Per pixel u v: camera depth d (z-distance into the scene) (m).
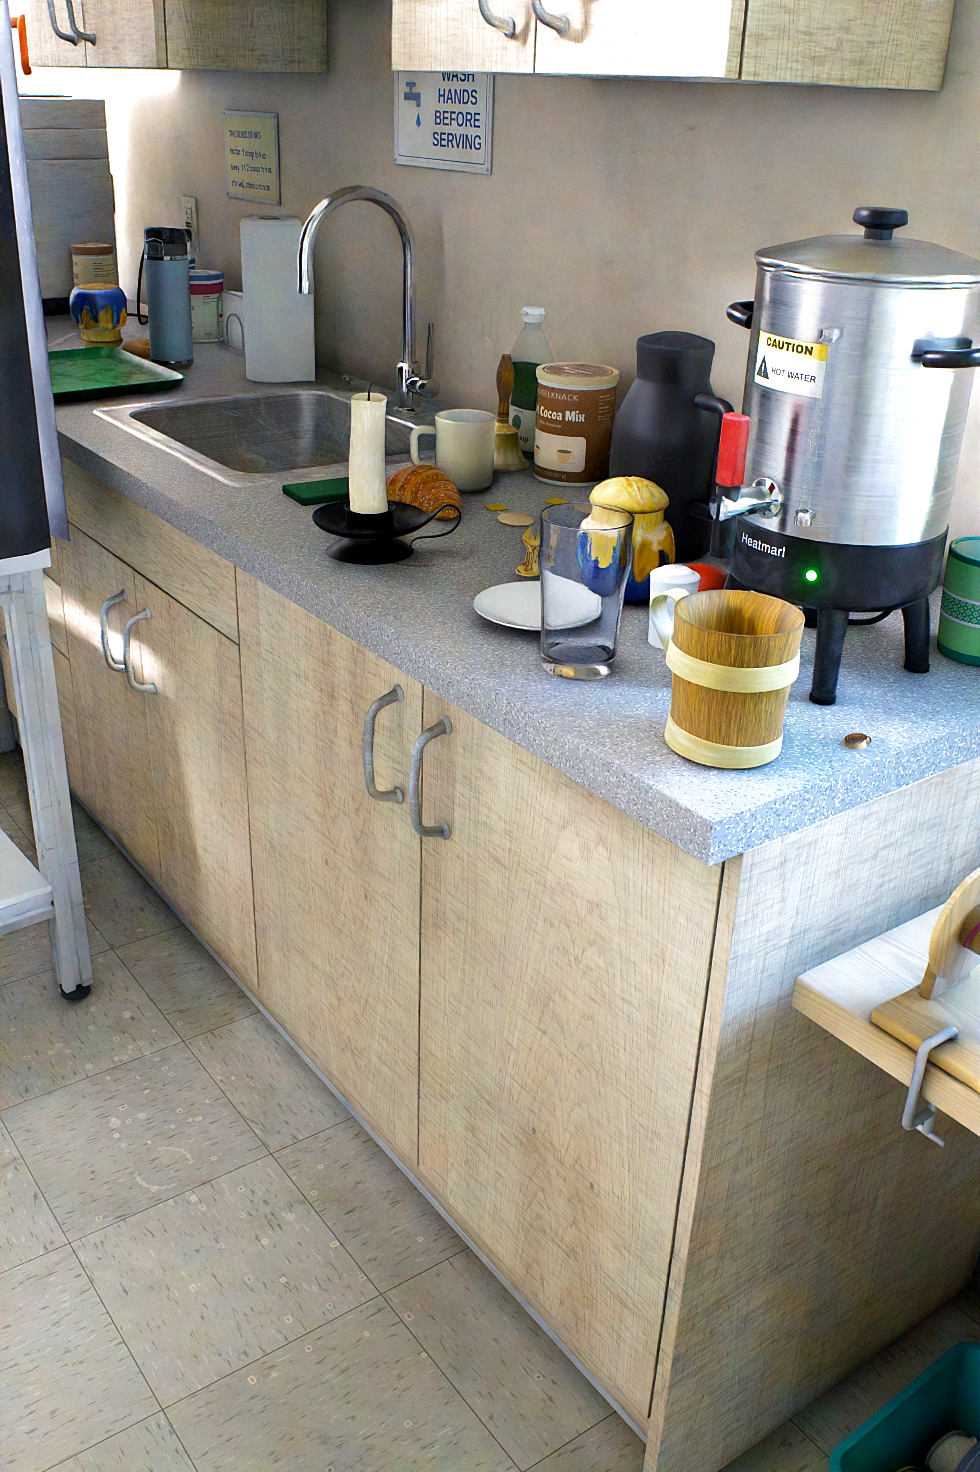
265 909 1.932
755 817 1.051
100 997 2.250
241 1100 2.035
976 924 1.036
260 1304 1.695
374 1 2.156
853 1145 1.380
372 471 1.516
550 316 1.986
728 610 1.133
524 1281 1.547
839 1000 1.101
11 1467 1.478
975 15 1.327
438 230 2.164
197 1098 2.035
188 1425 1.535
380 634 1.377
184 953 2.370
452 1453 1.515
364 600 1.429
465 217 2.097
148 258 2.405
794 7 1.221
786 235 1.592
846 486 1.141
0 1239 1.774
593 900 1.247
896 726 1.185
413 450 1.813
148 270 2.415
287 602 1.630
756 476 1.193
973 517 1.475
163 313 2.438
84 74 3.186
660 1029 1.209
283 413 2.351
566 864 1.270
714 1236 1.277
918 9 1.314
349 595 1.441
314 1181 1.889
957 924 1.039
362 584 1.473
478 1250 1.771
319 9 2.263
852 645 1.355
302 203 2.494
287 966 1.915
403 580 1.489
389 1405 1.569
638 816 1.096
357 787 1.594
